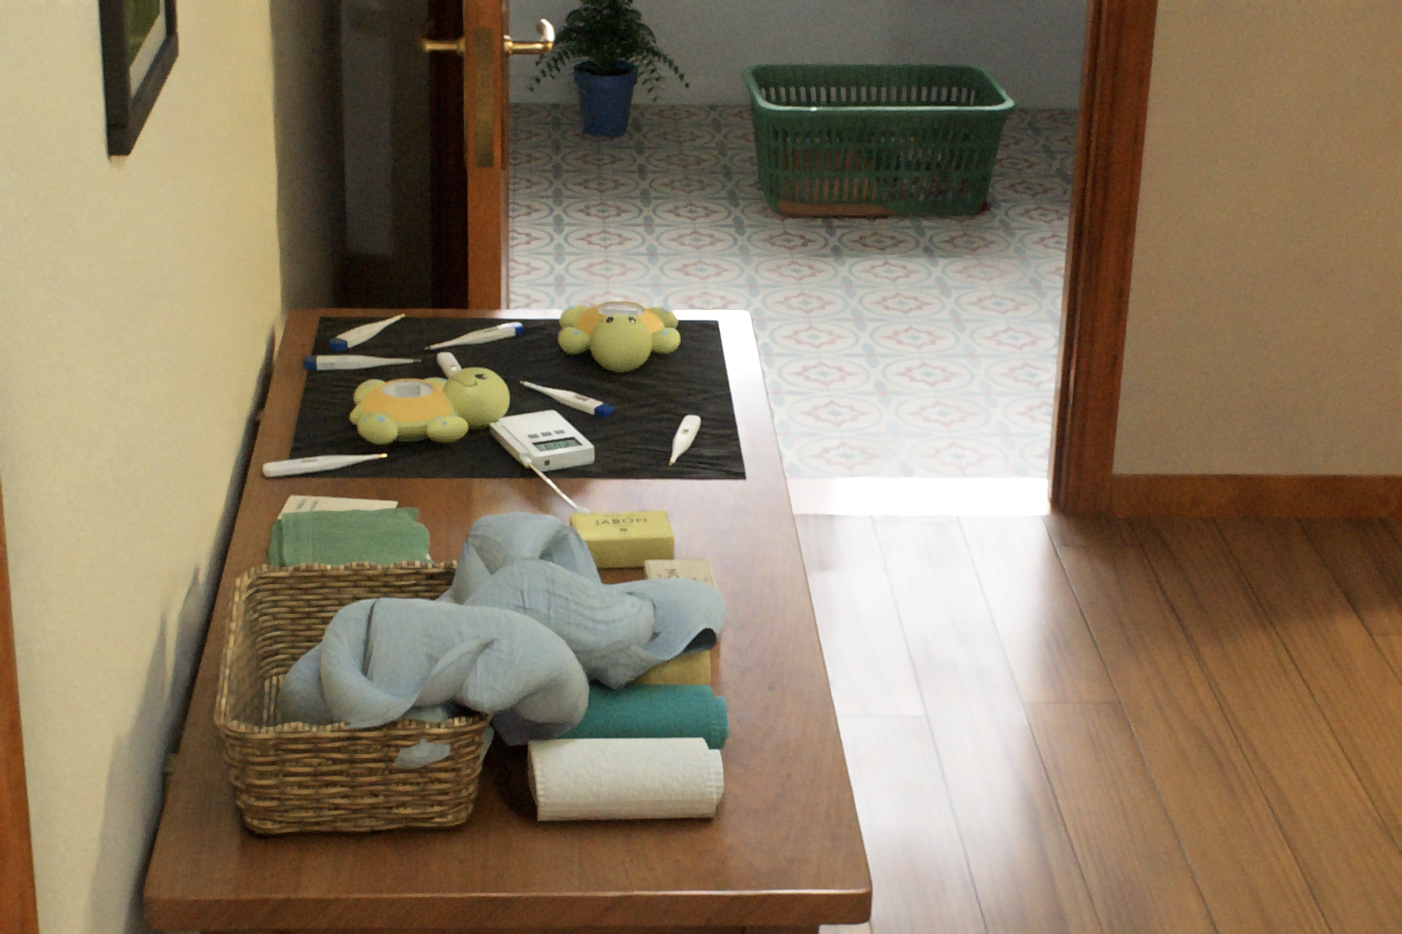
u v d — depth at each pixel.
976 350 5.217
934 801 3.613
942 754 3.732
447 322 3.031
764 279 5.569
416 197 4.216
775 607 2.383
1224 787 3.670
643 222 5.899
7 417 1.513
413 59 4.127
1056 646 4.050
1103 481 4.463
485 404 2.703
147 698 2.063
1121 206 4.274
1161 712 3.865
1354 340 4.409
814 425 4.837
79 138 1.749
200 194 2.381
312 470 2.625
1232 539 4.429
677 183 6.173
